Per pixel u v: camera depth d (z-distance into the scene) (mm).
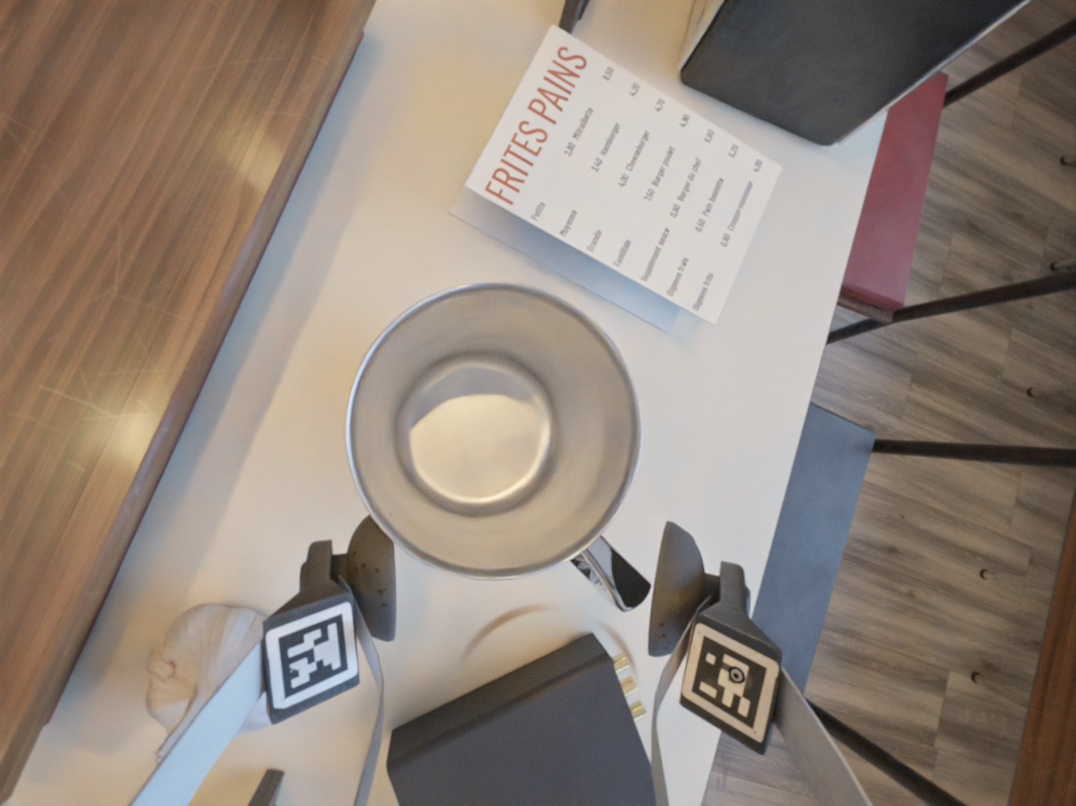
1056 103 1374
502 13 277
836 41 241
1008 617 1203
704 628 107
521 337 185
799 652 577
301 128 213
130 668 218
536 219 232
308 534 236
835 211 309
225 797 221
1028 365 1279
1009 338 1274
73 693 213
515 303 150
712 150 253
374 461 148
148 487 197
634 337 276
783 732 96
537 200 233
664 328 279
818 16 232
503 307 154
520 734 218
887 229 650
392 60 263
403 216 257
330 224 250
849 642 1116
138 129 200
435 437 228
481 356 231
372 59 261
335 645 107
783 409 290
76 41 198
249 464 234
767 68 265
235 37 210
